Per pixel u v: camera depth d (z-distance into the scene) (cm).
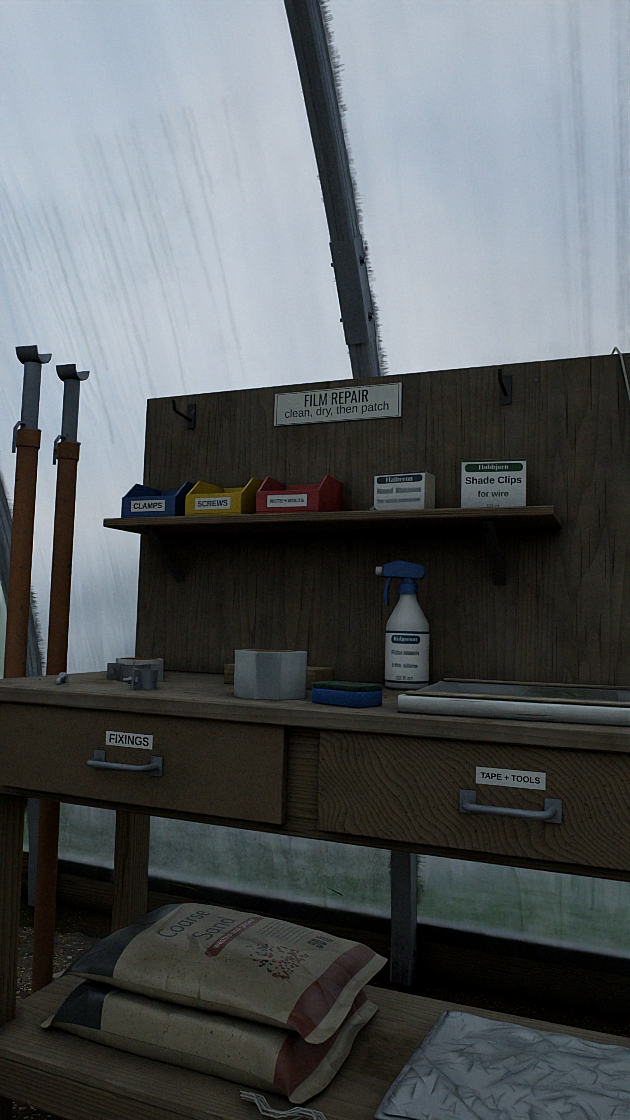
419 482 152.9
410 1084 119.4
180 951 136.5
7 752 134.0
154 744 123.0
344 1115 116.2
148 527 171.6
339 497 167.1
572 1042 132.5
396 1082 121.0
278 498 157.2
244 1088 122.4
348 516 150.9
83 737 128.2
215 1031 125.7
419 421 164.9
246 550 177.8
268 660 123.8
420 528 159.8
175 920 150.0
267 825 116.7
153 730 123.3
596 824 97.7
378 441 168.0
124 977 133.9
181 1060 127.1
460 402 161.8
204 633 180.1
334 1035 133.8
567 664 149.5
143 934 142.9
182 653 181.9
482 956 200.7
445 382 163.4
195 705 119.6
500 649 154.5
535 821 100.5
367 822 108.9
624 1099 116.0
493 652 155.0
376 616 164.8
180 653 182.1
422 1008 150.2
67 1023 135.6
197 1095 120.1
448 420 162.5
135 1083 122.7
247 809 116.0
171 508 167.1
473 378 161.2
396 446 166.3
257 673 123.9
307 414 174.6
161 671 153.7
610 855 96.7
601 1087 119.3
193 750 120.2
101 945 141.7
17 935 142.4
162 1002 132.9
